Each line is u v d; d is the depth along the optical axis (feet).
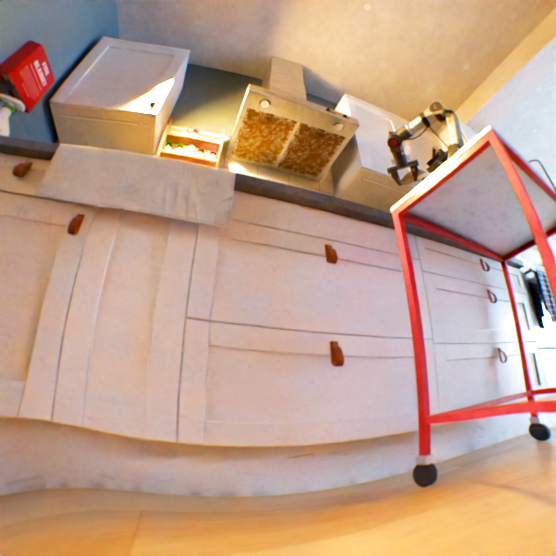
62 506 1.418
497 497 1.565
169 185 2.699
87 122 4.187
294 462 2.381
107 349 2.100
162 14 5.439
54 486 1.648
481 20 5.326
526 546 1.132
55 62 3.759
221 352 2.426
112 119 4.230
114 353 2.109
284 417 2.364
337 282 3.110
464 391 3.116
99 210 2.499
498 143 2.015
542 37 5.257
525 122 7.630
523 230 3.437
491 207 3.065
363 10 5.433
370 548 1.131
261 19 5.776
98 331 2.127
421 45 6.067
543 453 2.435
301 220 3.245
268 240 2.998
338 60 6.808
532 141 8.259
